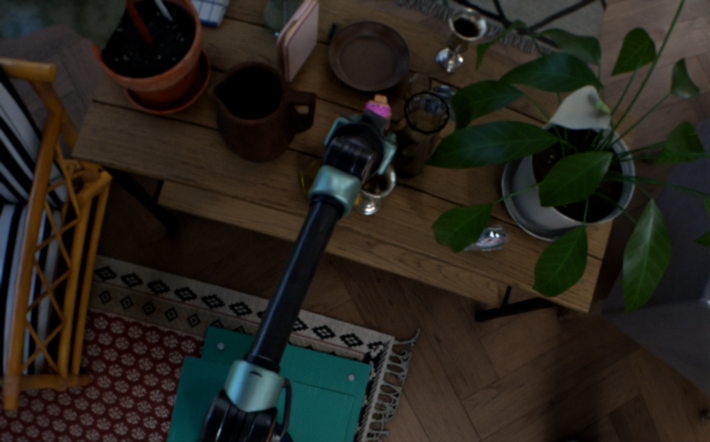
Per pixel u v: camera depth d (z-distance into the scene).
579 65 0.668
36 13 0.514
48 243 1.113
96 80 1.361
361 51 0.905
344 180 0.544
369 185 0.898
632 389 1.834
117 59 0.708
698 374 1.424
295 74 0.891
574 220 0.863
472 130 0.727
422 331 1.669
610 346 1.796
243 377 0.506
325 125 0.919
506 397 1.750
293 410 1.066
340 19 0.891
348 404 1.085
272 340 0.513
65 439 1.495
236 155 0.898
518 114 0.982
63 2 0.440
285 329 0.521
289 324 0.524
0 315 1.166
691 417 1.898
